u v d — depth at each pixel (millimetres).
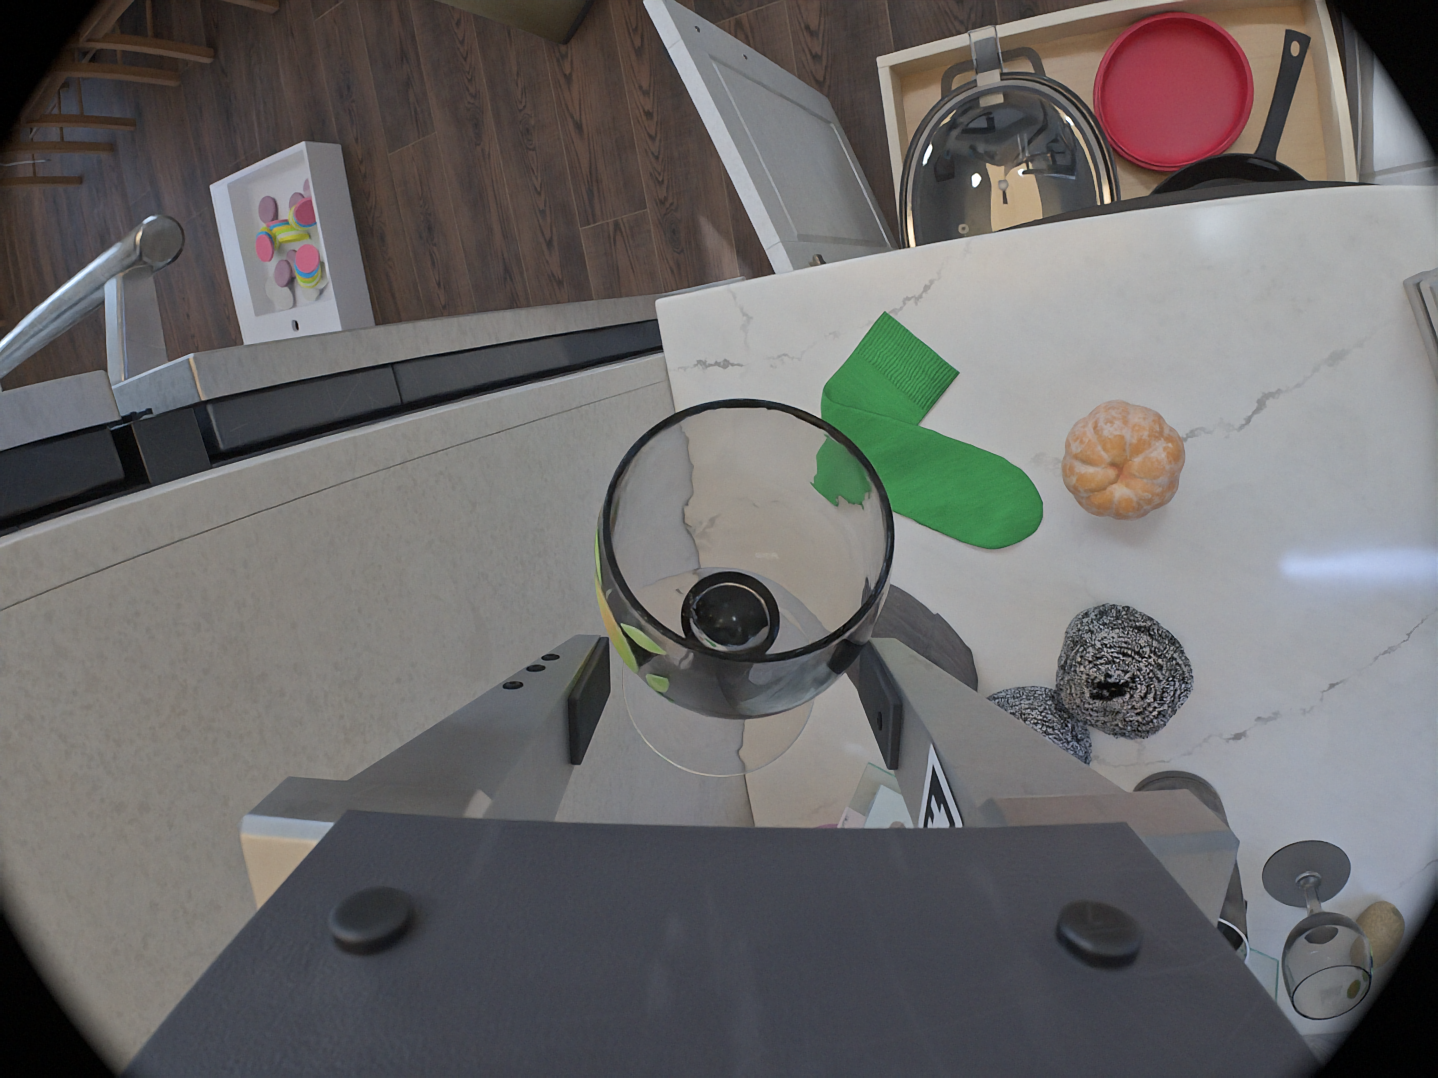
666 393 541
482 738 104
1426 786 388
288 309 1905
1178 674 397
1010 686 501
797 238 739
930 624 490
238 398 297
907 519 494
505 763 96
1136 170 914
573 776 430
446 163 1645
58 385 229
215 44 1866
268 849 74
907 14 1136
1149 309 388
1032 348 423
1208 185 876
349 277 1837
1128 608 429
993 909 52
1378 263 326
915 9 1128
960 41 892
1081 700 426
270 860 74
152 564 227
